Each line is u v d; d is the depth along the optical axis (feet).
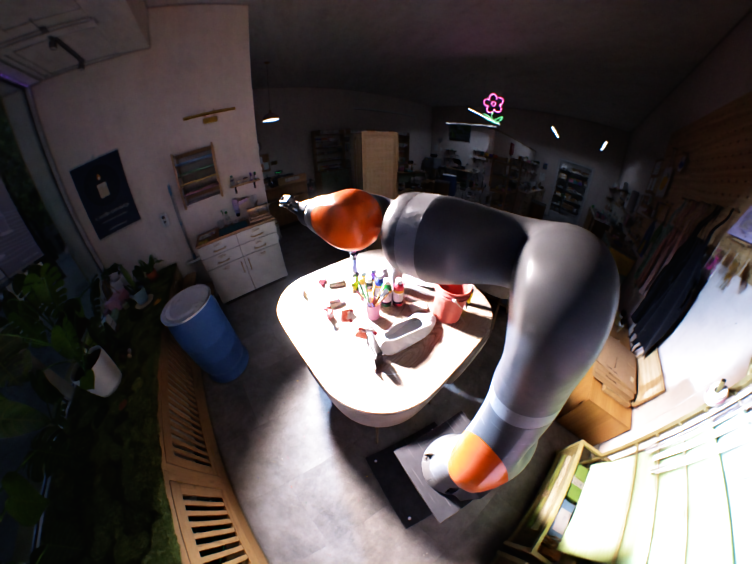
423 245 0.826
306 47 6.535
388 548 1.914
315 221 1.381
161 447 1.613
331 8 3.688
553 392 0.513
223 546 1.338
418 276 0.962
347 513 2.494
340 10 3.866
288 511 2.402
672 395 1.213
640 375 2.299
